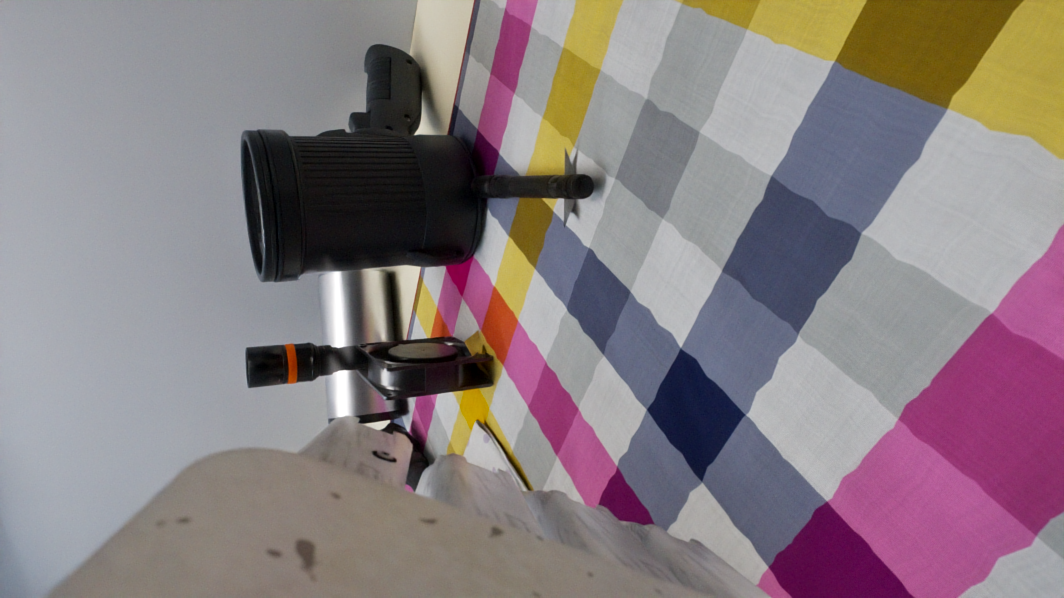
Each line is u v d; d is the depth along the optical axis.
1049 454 0.168
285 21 0.560
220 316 0.720
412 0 0.597
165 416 0.775
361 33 0.595
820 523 0.232
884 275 0.206
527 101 0.415
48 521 0.796
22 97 0.508
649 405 0.318
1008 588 0.179
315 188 0.413
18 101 0.509
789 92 0.235
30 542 0.804
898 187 0.201
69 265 0.609
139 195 0.597
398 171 0.447
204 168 0.608
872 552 0.215
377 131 0.511
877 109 0.206
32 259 0.590
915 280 0.197
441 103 0.557
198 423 0.806
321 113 0.626
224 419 0.821
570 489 0.390
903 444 0.203
